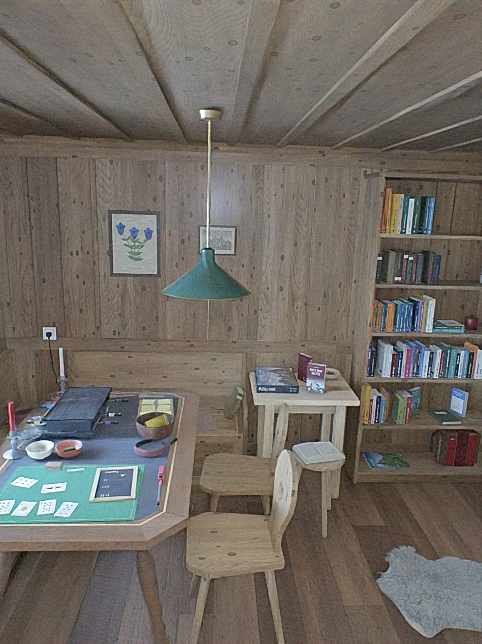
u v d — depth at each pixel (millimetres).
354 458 3485
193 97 1863
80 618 2303
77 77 1616
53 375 3536
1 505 1852
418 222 3141
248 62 1329
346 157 3278
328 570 2657
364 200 3360
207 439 3229
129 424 2571
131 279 3407
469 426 3453
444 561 2683
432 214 3137
